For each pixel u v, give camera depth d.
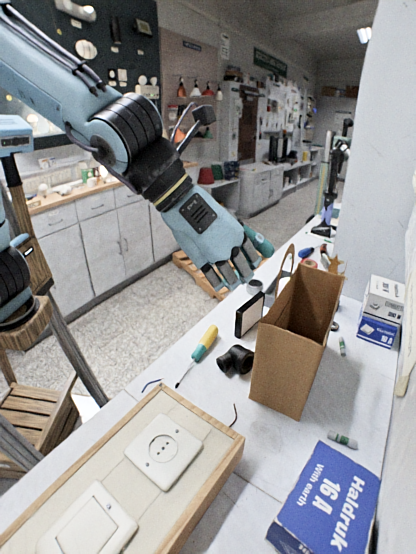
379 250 0.656
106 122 0.258
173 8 2.342
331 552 0.226
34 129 1.648
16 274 0.550
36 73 0.261
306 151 5.805
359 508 0.255
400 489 0.138
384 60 0.479
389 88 0.494
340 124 6.327
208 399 0.488
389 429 0.422
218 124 3.585
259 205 4.049
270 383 0.448
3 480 0.927
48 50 0.260
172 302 2.287
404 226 0.593
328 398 0.486
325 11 3.355
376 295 0.564
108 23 1.873
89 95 0.267
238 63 3.473
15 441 0.672
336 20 3.329
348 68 5.632
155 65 2.368
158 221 2.493
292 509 0.259
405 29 0.447
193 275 2.516
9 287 0.534
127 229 2.213
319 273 0.537
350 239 0.693
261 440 0.421
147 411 0.399
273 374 0.435
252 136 4.112
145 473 0.313
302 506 0.261
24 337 0.565
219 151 3.809
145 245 2.448
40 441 0.822
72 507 0.270
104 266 2.124
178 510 0.284
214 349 0.593
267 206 4.448
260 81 4.016
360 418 0.445
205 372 0.540
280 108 4.581
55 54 0.268
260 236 0.379
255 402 0.483
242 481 0.365
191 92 2.940
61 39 1.661
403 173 0.547
